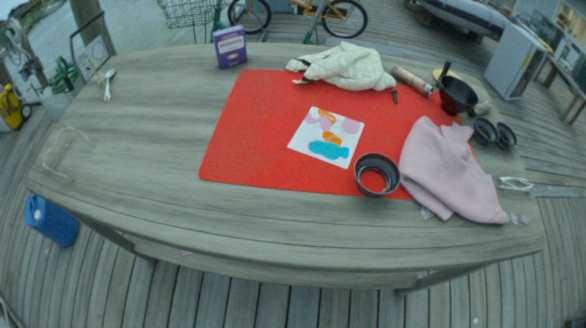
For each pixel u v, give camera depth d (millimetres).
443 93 492
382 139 474
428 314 969
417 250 346
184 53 671
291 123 491
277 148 453
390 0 3729
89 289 908
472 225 367
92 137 466
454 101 472
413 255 341
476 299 967
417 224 372
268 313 989
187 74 599
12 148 1487
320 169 429
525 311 838
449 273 649
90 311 829
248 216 377
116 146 450
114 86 587
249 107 516
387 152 456
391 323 950
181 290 1015
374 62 564
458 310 947
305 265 336
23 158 1412
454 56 2533
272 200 395
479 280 1033
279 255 342
